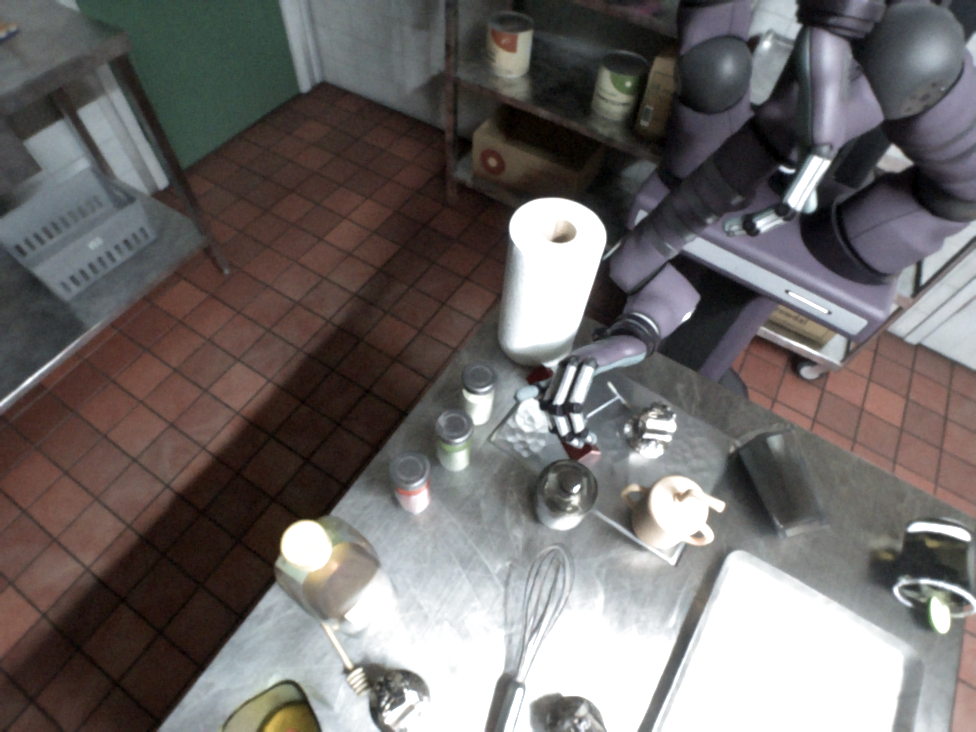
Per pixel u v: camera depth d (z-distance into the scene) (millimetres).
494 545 673
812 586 666
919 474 1760
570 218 665
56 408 1693
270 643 597
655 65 1484
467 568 656
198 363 1816
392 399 1791
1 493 1535
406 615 623
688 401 800
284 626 607
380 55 2438
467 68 1831
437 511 691
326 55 2611
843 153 915
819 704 592
